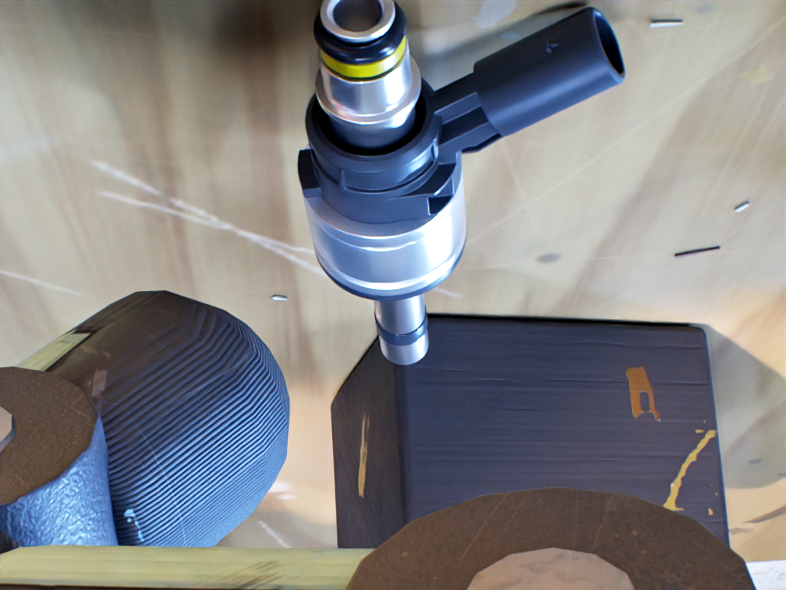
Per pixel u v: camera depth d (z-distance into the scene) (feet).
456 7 0.585
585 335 0.914
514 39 0.609
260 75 0.632
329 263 0.665
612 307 0.905
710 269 0.852
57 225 0.767
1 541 0.409
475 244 0.810
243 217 0.767
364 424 0.953
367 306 0.891
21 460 0.425
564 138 0.695
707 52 0.619
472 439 0.882
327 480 1.260
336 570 0.293
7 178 0.713
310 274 0.842
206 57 0.617
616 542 0.285
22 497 0.412
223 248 0.803
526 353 0.903
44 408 0.447
